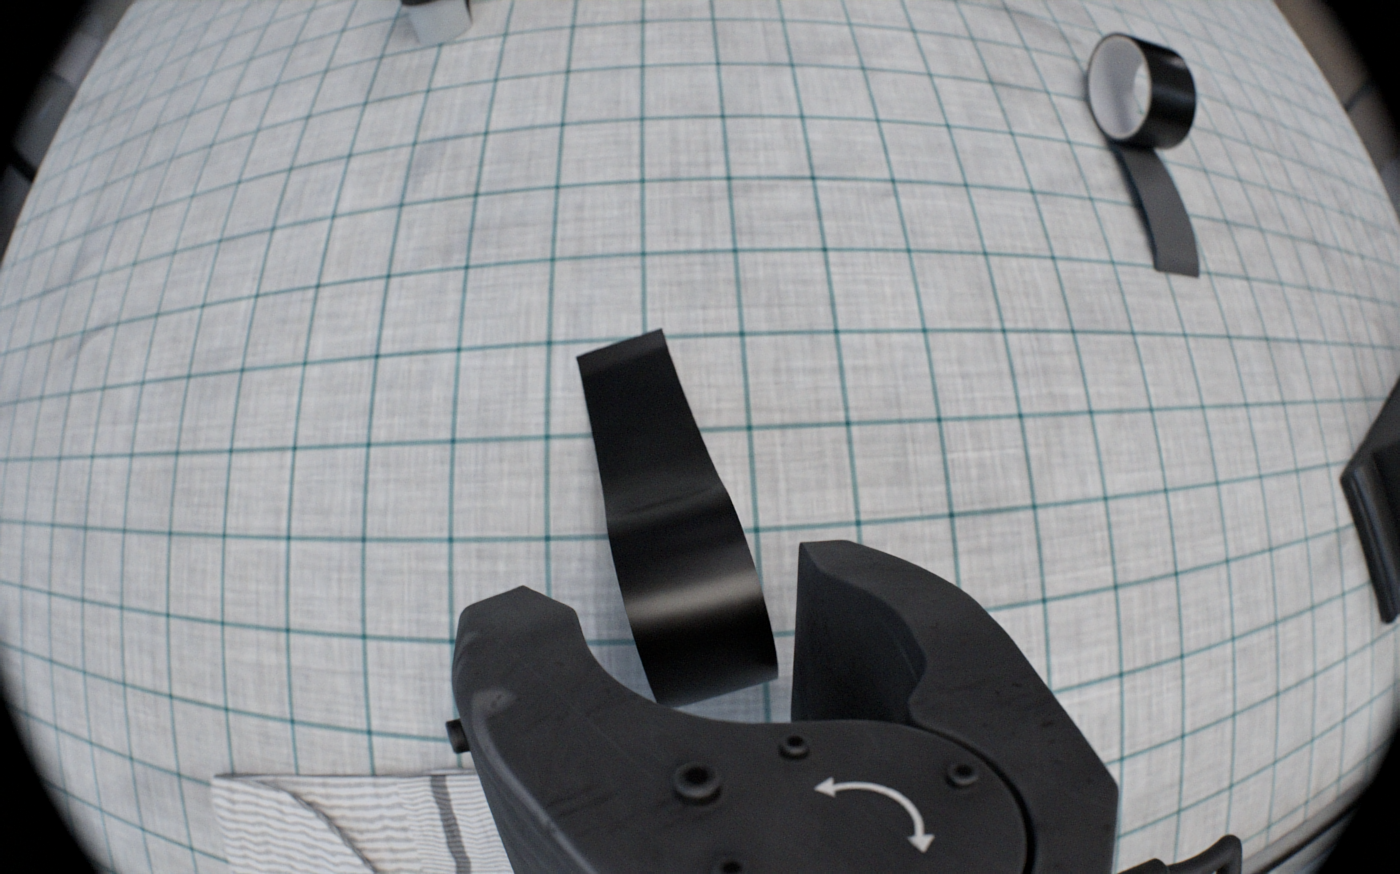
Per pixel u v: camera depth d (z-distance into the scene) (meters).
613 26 0.305
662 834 0.068
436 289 0.260
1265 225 0.293
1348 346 0.274
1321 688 0.216
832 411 0.250
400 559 0.229
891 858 0.063
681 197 0.274
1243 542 0.238
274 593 0.223
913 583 0.126
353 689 0.214
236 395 0.245
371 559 0.229
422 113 0.287
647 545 0.177
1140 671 0.223
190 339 0.252
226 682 0.210
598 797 0.074
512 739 0.084
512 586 0.229
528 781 0.076
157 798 0.190
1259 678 0.220
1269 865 0.176
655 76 0.295
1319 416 0.259
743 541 0.175
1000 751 0.077
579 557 0.232
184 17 0.329
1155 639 0.227
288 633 0.219
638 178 0.277
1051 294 0.268
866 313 0.262
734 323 0.258
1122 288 0.272
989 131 0.294
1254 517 0.242
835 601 0.136
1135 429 0.252
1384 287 0.293
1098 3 0.341
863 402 0.251
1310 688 0.217
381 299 0.258
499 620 0.125
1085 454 0.248
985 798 0.069
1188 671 0.222
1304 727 0.211
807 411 0.250
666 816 0.071
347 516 0.233
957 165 0.286
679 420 0.229
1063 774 0.071
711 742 0.084
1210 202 0.293
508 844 0.094
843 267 0.267
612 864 0.064
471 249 0.265
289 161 0.280
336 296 0.258
